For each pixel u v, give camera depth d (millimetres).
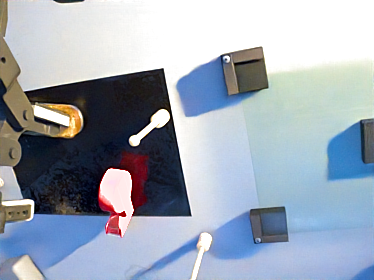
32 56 475
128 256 574
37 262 650
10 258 657
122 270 592
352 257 466
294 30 377
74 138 509
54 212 581
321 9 361
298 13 369
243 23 388
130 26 423
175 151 473
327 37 370
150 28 418
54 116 160
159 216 523
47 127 161
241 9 383
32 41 466
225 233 505
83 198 550
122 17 421
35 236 620
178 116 453
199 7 394
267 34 386
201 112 443
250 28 388
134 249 564
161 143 474
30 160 550
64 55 462
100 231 568
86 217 565
